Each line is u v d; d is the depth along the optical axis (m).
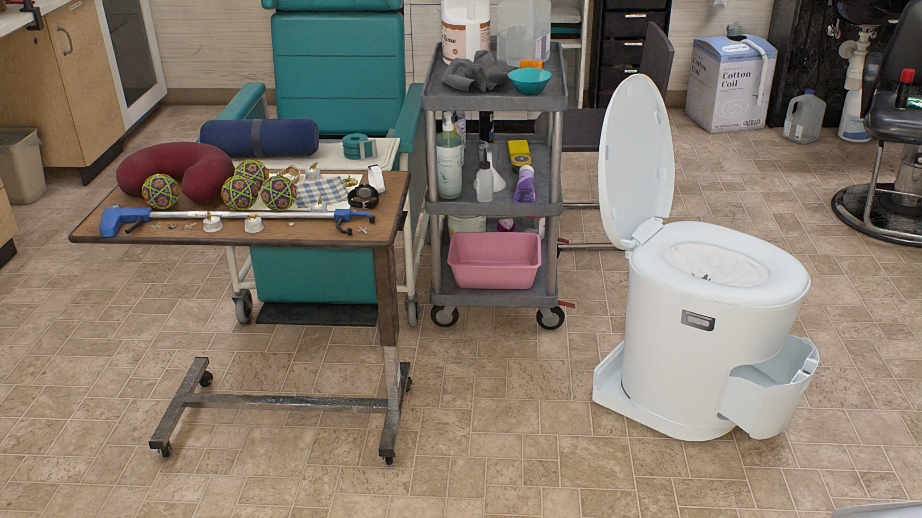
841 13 3.708
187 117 4.665
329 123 3.021
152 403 2.553
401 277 3.158
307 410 2.398
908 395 2.520
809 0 4.029
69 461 2.344
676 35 4.454
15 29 3.225
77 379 2.661
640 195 2.348
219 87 4.780
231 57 4.683
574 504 2.173
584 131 3.195
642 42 4.029
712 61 4.198
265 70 4.709
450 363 2.697
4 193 3.220
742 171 3.917
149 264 3.276
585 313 2.928
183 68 4.735
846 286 3.047
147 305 3.024
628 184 2.279
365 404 2.385
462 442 2.380
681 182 3.826
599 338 2.799
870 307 2.928
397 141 2.435
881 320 2.859
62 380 2.658
